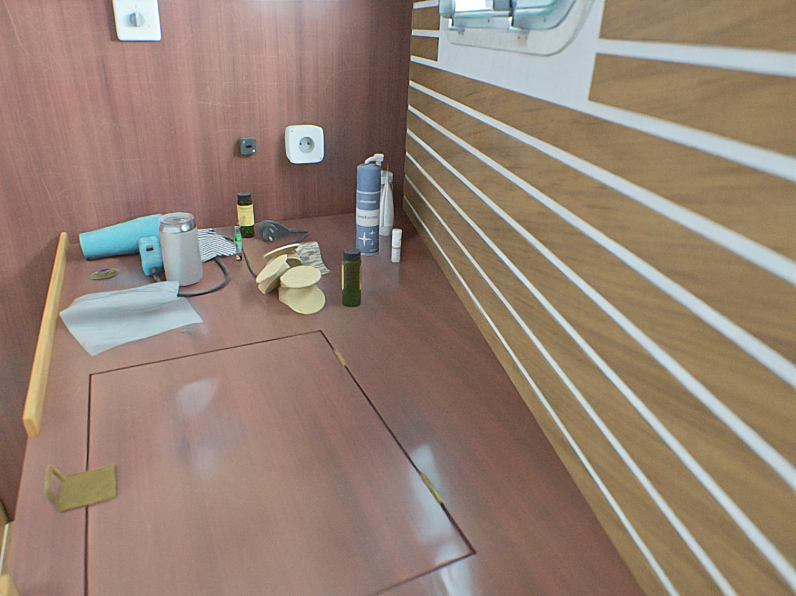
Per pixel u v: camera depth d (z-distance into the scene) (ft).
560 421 2.067
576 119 1.846
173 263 3.174
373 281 3.450
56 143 3.506
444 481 1.949
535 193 2.223
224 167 4.060
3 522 4.418
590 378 1.838
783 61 1.052
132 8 3.315
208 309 3.023
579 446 1.929
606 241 1.728
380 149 4.557
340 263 3.685
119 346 2.641
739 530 1.205
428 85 3.779
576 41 1.838
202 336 2.763
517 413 2.318
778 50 1.047
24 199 3.558
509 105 2.407
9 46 3.173
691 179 1.319
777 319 1.090
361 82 4.242
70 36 3.292
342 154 4.428
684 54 1.330
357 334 2.853
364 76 4.232
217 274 3.442
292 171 4.305
